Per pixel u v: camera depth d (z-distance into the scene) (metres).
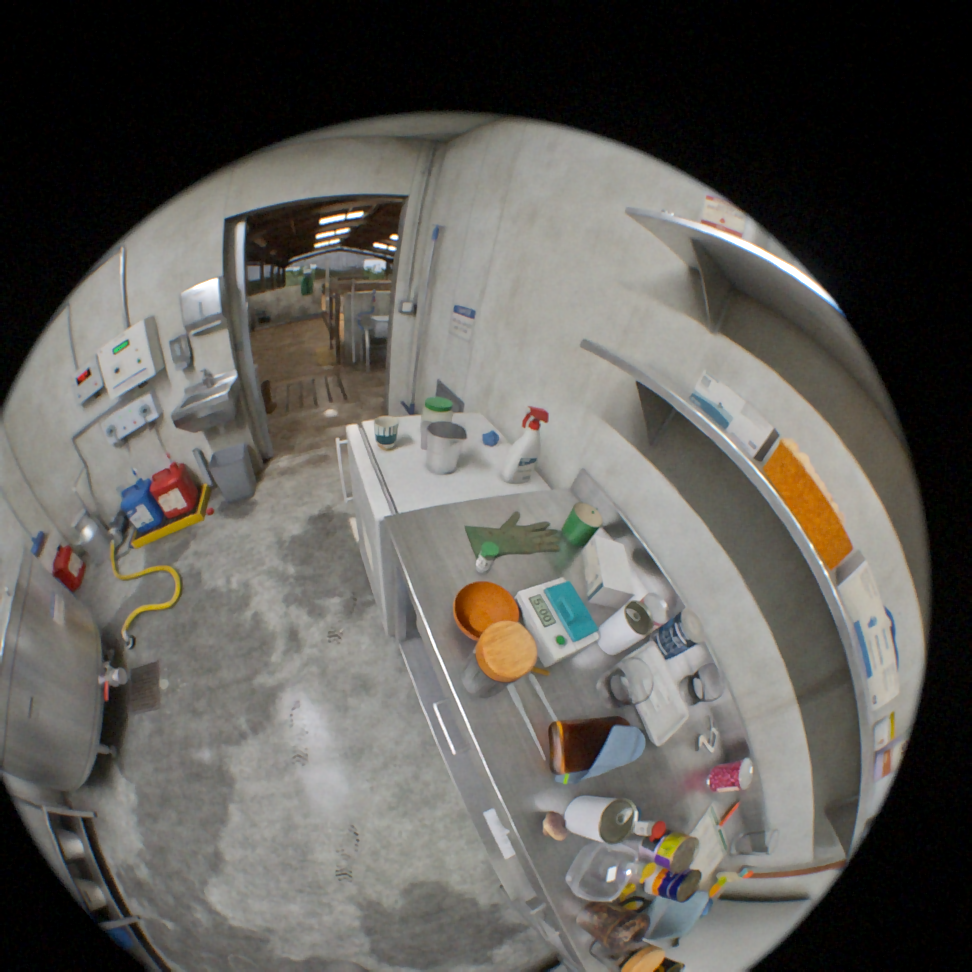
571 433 0.782
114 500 1.284
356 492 1.072
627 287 0.358
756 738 0.385
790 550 0.297
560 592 0.558
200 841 0.726
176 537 1.568
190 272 0.432
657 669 0.562
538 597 0.556
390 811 1.046
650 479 0.592
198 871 0.616
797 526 0.179
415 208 0.646
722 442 0.250
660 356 0.410
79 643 0.629
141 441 1.144
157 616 1.264
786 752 0.288
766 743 0.353
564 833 0.348
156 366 0.773
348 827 0.974
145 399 0.896
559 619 0.536
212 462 1.540
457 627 0.559
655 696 0.523
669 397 0.297
